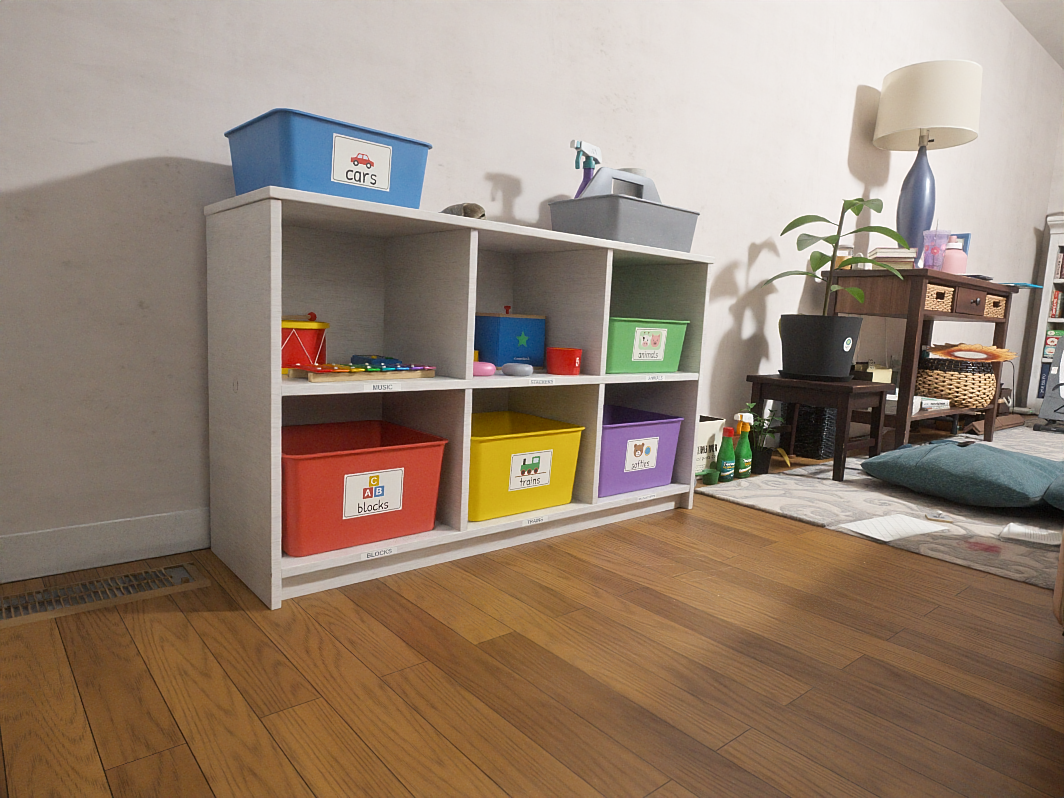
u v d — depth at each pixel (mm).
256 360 1147
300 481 1179
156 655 989
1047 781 803
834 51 2800
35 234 1176
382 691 924
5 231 1149
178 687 910
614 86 2021
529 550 1510
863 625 1207
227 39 1331
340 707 882
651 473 1824
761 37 2462
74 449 1254
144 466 1334
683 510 1895
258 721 844
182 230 1323
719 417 2603
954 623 1234
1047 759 845
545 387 1757
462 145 1708
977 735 889
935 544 1664
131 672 941
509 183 1817
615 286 2073
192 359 1365
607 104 2012
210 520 1407
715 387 2560
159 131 1277
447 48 1645
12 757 757
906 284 2621
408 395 1529
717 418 2356
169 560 1350
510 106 1787
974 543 1688
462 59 1676
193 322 1357
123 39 1222
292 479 1174
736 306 2581
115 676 929
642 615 1203
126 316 1281
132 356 1296
